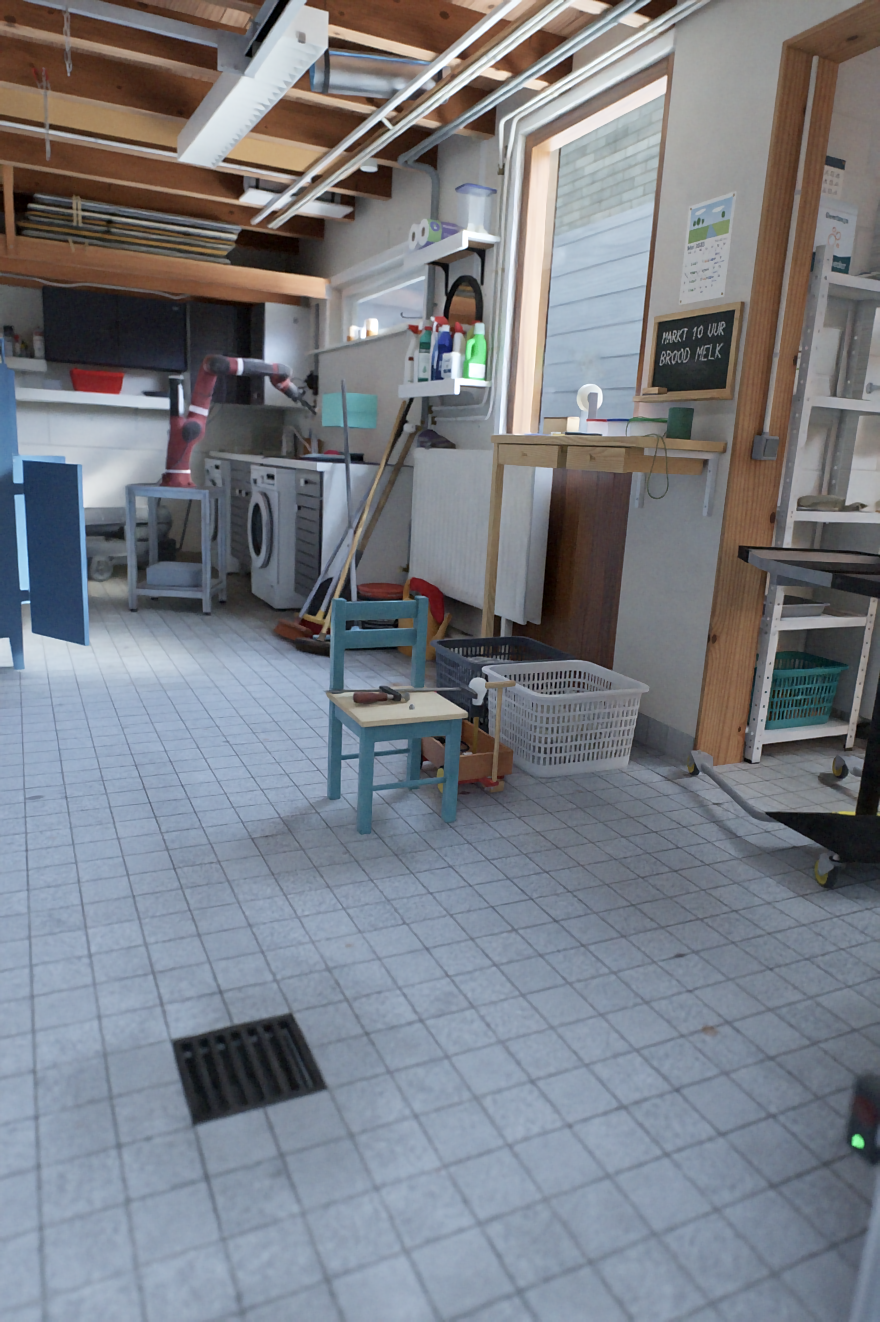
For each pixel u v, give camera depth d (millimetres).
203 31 2937
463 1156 1265
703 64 2737
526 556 3616
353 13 2980
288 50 2969
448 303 4332
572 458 2892
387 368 5139
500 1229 1148
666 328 2936
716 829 2456
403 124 3722
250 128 3677
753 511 2788
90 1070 1395
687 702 2958
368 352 5395
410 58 3487
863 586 2014
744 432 2699
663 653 3056
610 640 3402
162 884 1988
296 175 4715
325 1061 1444
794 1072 1479
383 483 4723
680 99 2836
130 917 1845
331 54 3397
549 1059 1478
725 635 2860
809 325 2700
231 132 3796
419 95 3551
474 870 2136
